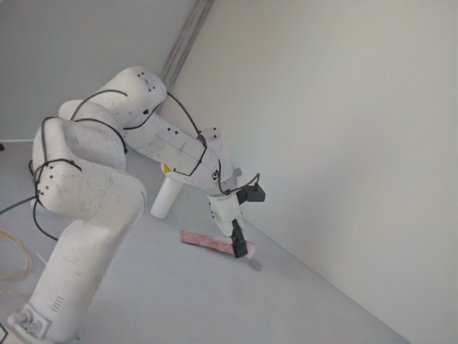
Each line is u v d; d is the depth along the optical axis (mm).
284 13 2808
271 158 2840
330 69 2748
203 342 2173
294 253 2815
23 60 2502
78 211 1807
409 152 2649
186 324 2207
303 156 2793
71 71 2659
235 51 2884
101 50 2704
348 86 2724
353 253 2732
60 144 1830
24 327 1865
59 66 2613
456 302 2603
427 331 2641
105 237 1844
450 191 2601
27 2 2406
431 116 2619
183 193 2844
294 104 2801
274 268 2679
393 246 2678
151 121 2255
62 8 2506
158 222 2600
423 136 2631
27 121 2635
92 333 2007
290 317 2469
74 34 2590
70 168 1790
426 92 2623
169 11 2835
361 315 2671
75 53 2632
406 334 2668
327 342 2442
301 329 2439
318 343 2416
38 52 2526
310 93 2778
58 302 1877
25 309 1902
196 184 2378
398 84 2658
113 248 1863
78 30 2593
